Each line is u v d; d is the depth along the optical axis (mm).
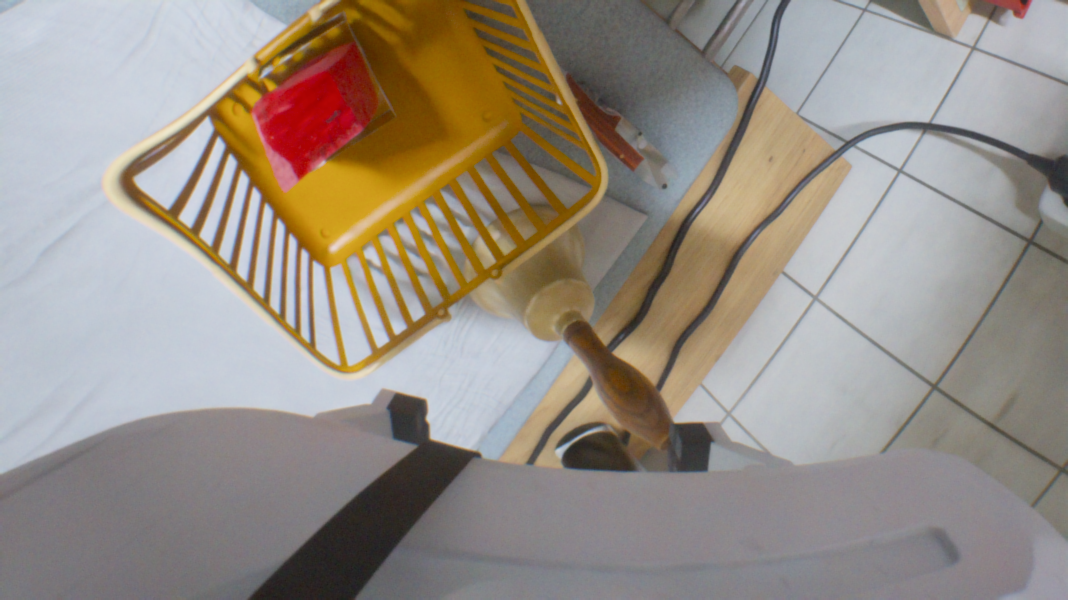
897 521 87
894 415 442
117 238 180
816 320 531
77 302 181
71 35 155
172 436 74
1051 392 374
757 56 745
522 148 317
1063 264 423
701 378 551
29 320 177
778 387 517
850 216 566
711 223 475
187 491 65
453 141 283
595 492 94
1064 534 300
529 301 289
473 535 68
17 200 163
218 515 62
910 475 108
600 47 328
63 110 160
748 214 501
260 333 232
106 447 73
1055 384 375
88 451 72
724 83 400
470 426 354
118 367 196
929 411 427
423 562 60
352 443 83
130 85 167
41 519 65
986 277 459
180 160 186
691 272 481
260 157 212
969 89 554
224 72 194
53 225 170
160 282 193
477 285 231
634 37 340
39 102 157
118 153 171
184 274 199
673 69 366
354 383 283
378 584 56
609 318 439
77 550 60
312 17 155
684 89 377
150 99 172
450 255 243
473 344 336
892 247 525
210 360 216
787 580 71
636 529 82
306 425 82
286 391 249
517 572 63
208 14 180
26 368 183
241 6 192
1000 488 95
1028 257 445
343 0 165
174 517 62
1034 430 364
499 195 316
